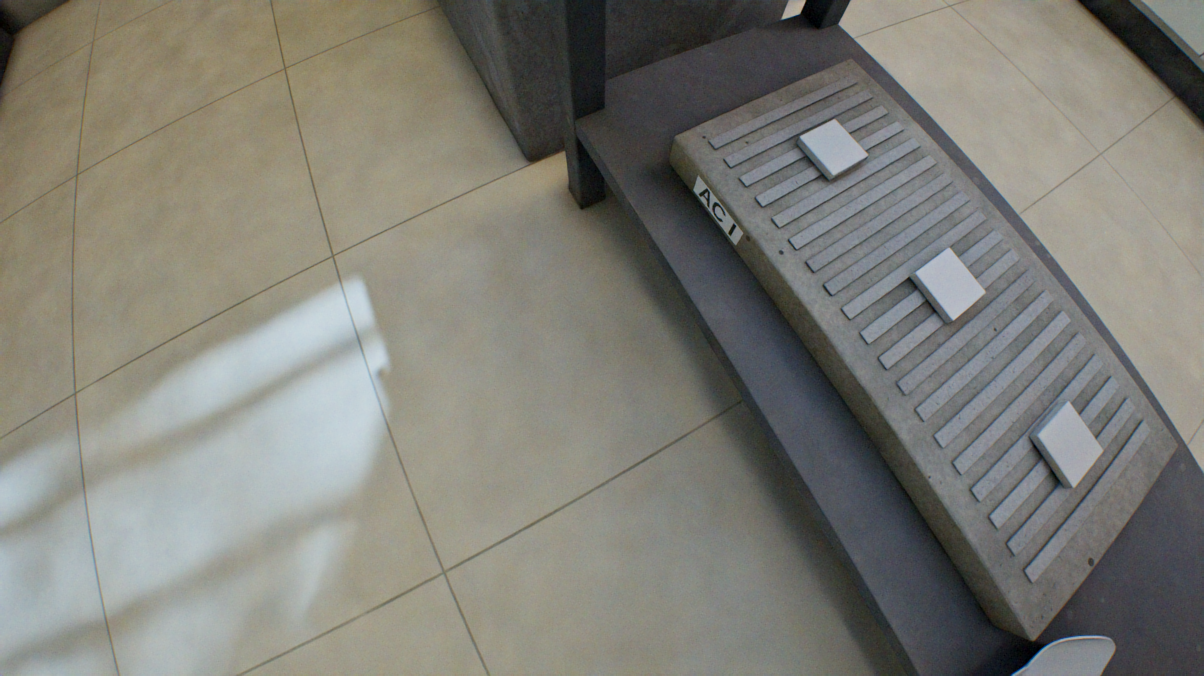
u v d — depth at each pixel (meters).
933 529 0.309
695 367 0.539
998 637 0.284
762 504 0.484
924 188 0.378
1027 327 0.334
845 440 0.338
